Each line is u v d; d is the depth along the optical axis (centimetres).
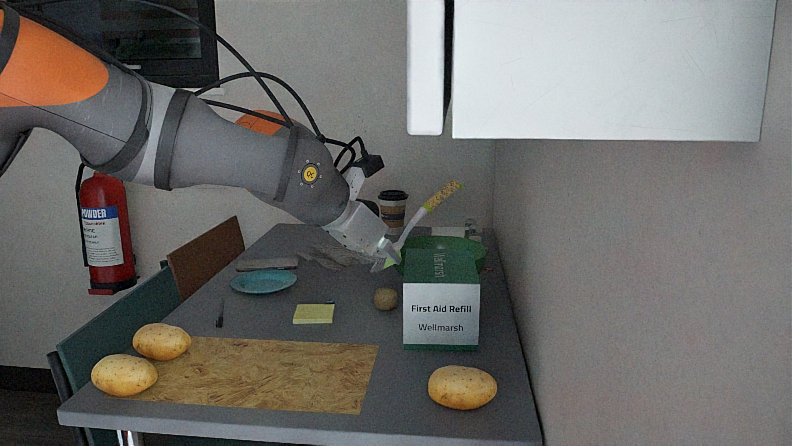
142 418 80.7
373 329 109.2
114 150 69.1
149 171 73.1
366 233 97.4
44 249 209.7
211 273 157.0
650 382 36.6
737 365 25.3
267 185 79.1
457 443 76.3
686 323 31.2
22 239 209.7
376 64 181.6
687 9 22.9
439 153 186.3
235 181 77.6
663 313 34.7
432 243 144.3
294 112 188.0
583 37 23.5
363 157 98.7
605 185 49.0
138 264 207.1
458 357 98.1
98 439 96.8
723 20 22.8
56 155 200.3
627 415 41.2
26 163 202.2
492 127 24.8
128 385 83.4
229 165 76.1
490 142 183.8
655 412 35.5
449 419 80.3
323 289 129.7
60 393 93.6
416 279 99.5
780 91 22.3
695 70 23.4
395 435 77.0
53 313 215.9
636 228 40.4
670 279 33.7
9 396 220.7
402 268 127.5
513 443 75.4
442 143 185.4
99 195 184.5
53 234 207.8
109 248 189.2
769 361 22.7
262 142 77.6
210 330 108.8
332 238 170.2
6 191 205.7
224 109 190.1
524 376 91.7
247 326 110.6
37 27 61.9
